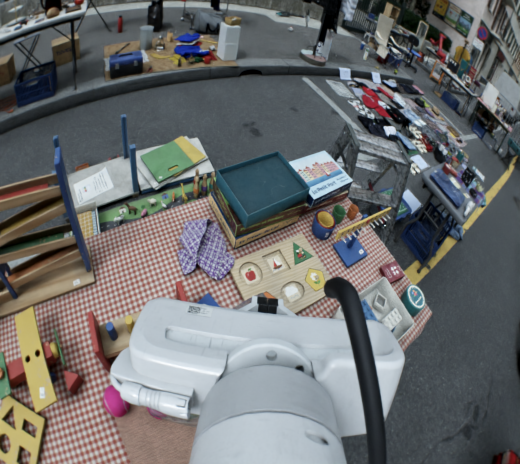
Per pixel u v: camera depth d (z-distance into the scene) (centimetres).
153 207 188.0
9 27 157.8
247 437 8.8
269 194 89.8
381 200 164.8
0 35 144.2
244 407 10.3
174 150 217.2
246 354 15.5
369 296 91.4
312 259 94.2
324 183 107.7
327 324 20.9
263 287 83.4
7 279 52.0
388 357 15.6
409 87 557.9
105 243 78.8
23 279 55.7
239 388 11.5
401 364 15.4
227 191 86.3
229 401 10.9
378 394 7.5
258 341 15.8
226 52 333.8
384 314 88.2
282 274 87.8
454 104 615.8
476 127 567.0
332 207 114.5
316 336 19.3
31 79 194.7
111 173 191.2
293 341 18.5
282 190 92.5
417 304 88.3
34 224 50.7
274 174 96.4
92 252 75.5
